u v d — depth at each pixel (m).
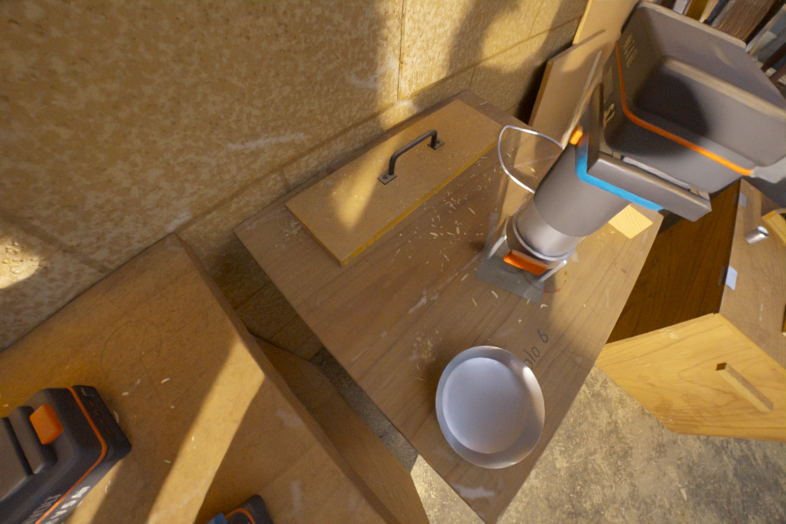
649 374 0.905
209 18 0.192
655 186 0.132
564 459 0.929
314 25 0.257
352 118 0.386
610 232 0.394
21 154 0.155
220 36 0.207
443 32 0.395
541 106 0.820
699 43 0.119
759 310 0.607
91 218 0.218
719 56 0.113
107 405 0.204
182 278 0.267
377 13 0.297
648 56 0.112
